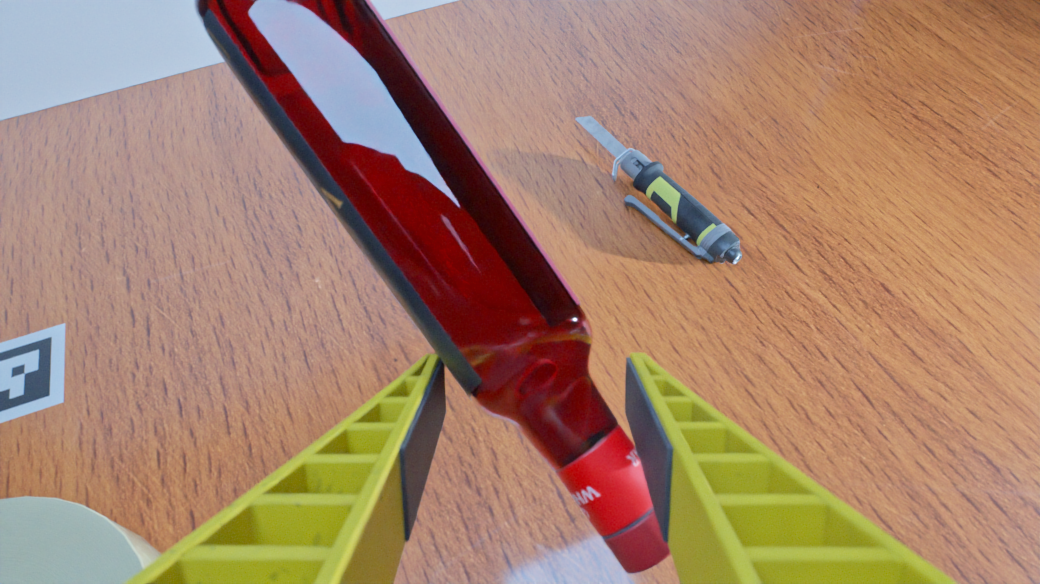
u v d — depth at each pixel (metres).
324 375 0.537
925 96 0.719
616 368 0.532
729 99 0.727
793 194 0.639
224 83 0.774
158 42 0.752
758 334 0.547
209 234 0.633
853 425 0.496
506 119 0.719
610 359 0.537
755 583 0.080
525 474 0.482
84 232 0.640
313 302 0.581
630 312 0.564
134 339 0.564
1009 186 0.636
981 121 0.692
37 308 0.587
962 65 0.749
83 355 0.556
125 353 0.556
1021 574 0.431
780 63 0.762
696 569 0.102
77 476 0.493
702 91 0.736
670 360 0.535
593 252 0.604
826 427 0.496
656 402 0.138
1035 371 0.518
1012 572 0.432
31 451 0.506
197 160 0.696
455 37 0.814
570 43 0.799
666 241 0.609
